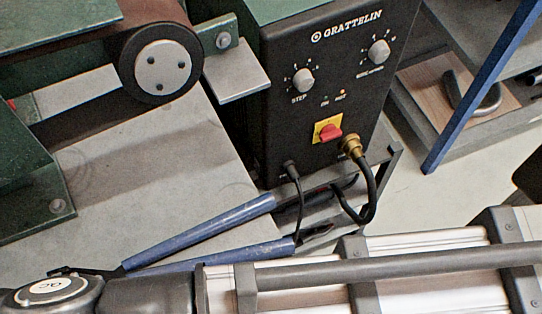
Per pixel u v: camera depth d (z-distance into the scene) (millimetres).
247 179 583
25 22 336
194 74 427
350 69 744
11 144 408
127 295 260
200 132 610
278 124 805
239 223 555
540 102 1506
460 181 1574
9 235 559
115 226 571
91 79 647
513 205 722
